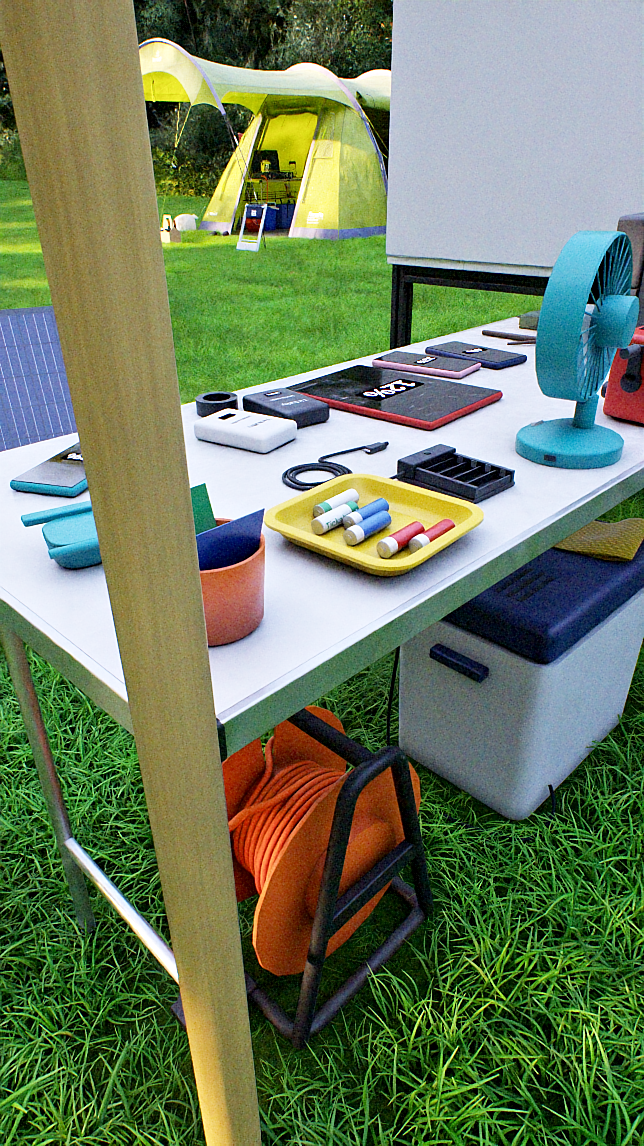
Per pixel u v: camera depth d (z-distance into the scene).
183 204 17.903
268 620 0.509
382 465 0.765
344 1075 0.900
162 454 0.214
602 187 1.499
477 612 1.109
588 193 1.521
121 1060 0.890
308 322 4.873
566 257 0.668
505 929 1.043
